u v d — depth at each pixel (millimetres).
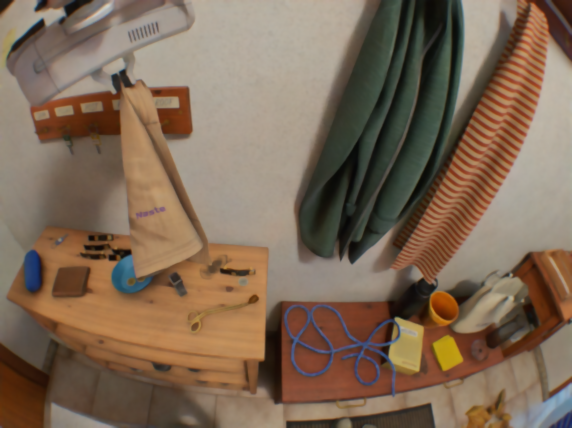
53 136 433
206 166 541
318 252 633
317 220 612
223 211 637
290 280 867
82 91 389
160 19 178
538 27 188
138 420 824
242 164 540
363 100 340
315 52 378
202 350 473
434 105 330
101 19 141
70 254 587
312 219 627
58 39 123
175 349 465
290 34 356
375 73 311
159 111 427
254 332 520
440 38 269
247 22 340
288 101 443
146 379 990
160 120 441
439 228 601
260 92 430
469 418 878
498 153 406
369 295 964
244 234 698
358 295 960
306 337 837
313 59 387
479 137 387
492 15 272
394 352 752
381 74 308
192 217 369
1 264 629
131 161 277
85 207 618
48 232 627
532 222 681
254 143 505
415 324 836
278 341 1044
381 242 729
